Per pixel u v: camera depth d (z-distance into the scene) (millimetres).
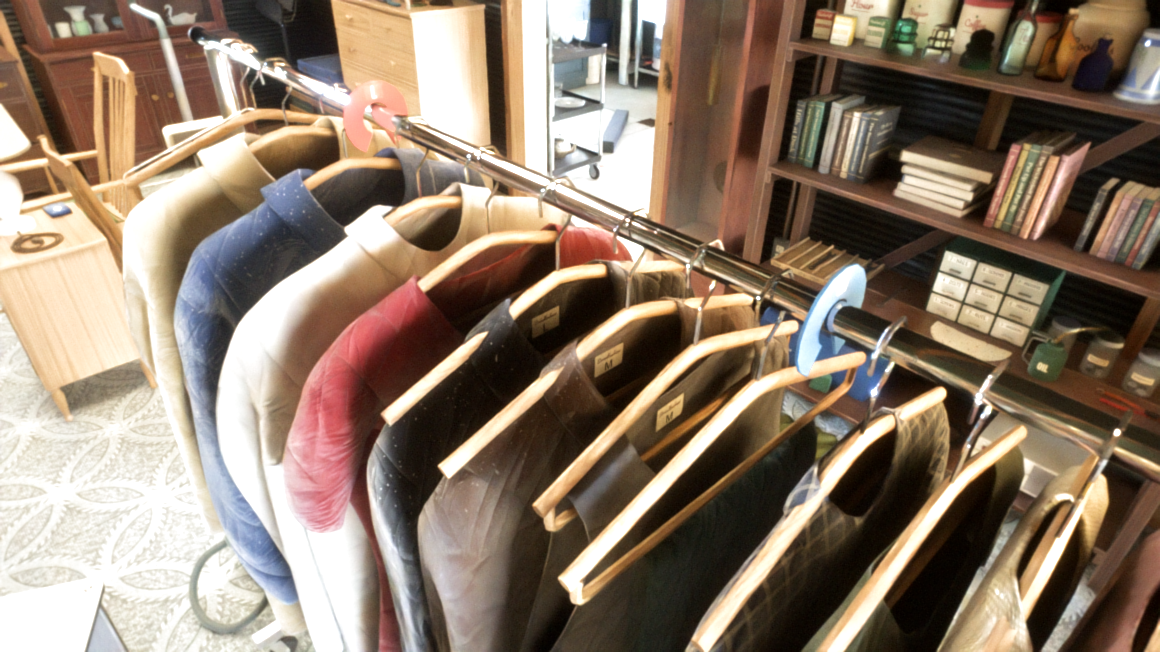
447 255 914
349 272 836
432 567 659
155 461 2516
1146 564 523
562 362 644
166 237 1016
